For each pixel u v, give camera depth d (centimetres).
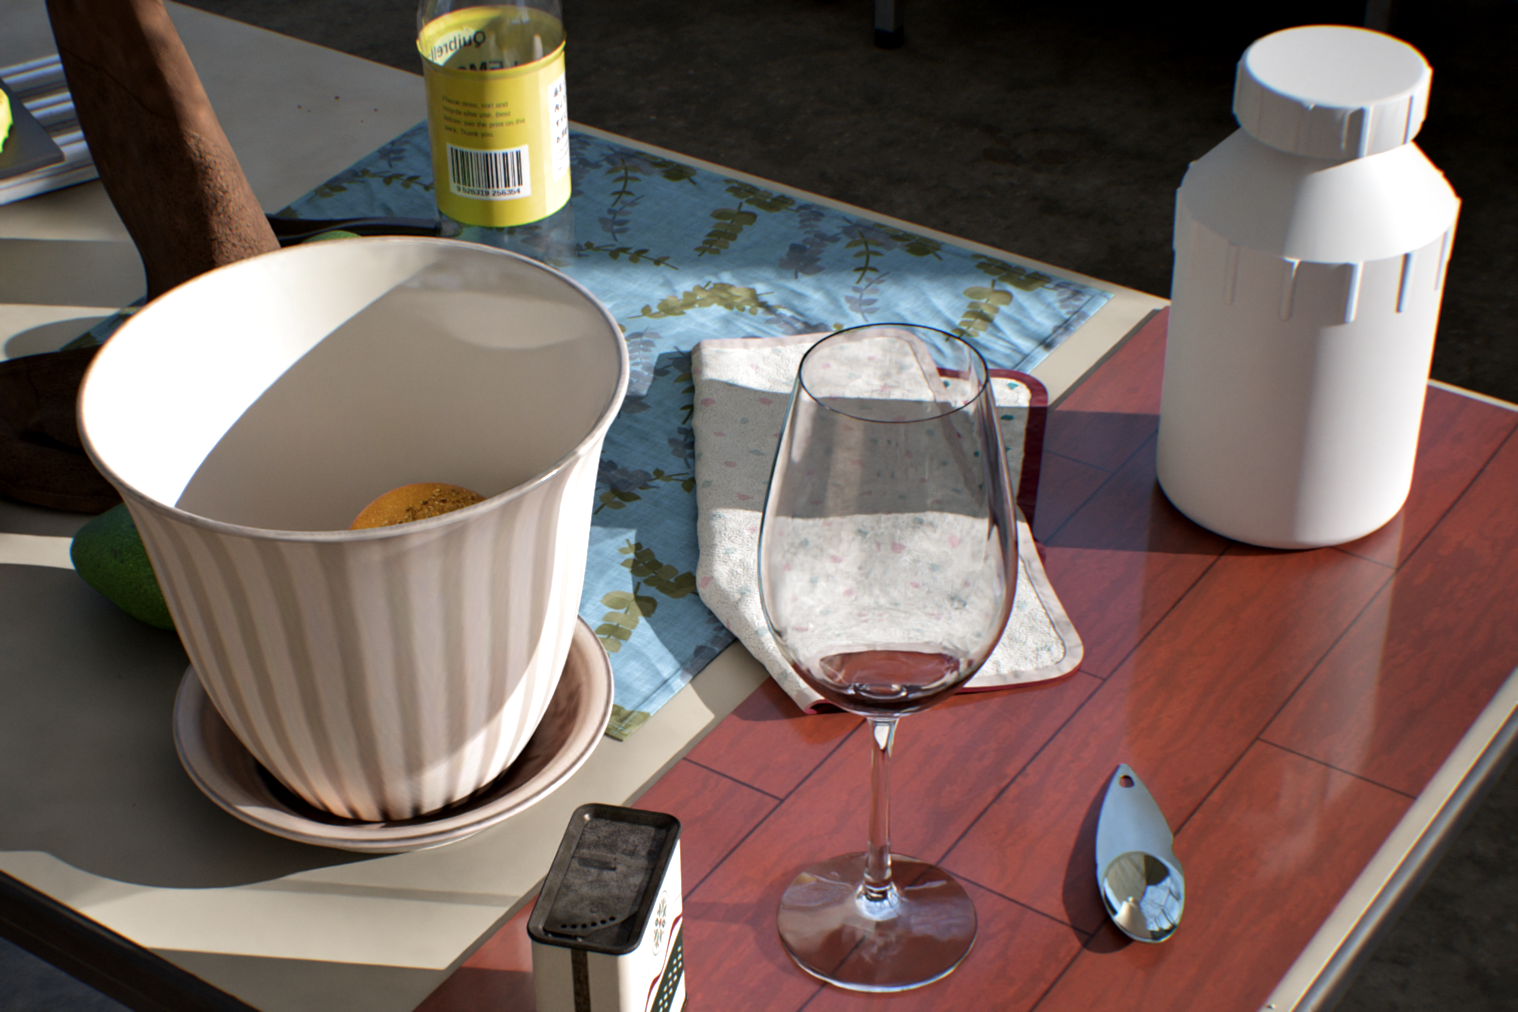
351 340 103.1
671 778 103.3
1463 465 117.2
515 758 102.0
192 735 102.6
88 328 131.7
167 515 88.9
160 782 104.8
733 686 107.9
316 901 99.2
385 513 100.6
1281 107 103.1
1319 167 104.3
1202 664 107.3
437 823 98.2
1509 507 114.7
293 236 135.3
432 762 97.2
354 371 103.7
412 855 100.9
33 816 103.5
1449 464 117.3
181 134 110.2
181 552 91.3
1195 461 112.3
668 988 91.0
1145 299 129.5
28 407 124.3
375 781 97.7
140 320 98.5
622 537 116.0
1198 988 93.5
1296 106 102.6
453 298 101.8
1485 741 103.3
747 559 111.9
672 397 124.4
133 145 112.8
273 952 97.2
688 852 100.0
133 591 109.3
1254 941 95.2
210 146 110.4
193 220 111.1
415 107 148.6
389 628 91.5
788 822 101.1
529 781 99.9
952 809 101.3
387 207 139.7
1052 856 99.0
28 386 124.6
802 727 105.4
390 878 100.0
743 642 108.8
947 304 129.8
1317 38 106.4
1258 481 110.7
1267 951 94.7
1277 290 105.3
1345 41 106.1
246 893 99.7
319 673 93.1
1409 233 104.5
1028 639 108.7
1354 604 109.9
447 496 100.8
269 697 94.9
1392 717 104.3
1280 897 96.8
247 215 111.5
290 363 102.9
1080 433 120.4
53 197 142.4
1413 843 99.1
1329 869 97.8
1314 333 106.0
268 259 101.4
